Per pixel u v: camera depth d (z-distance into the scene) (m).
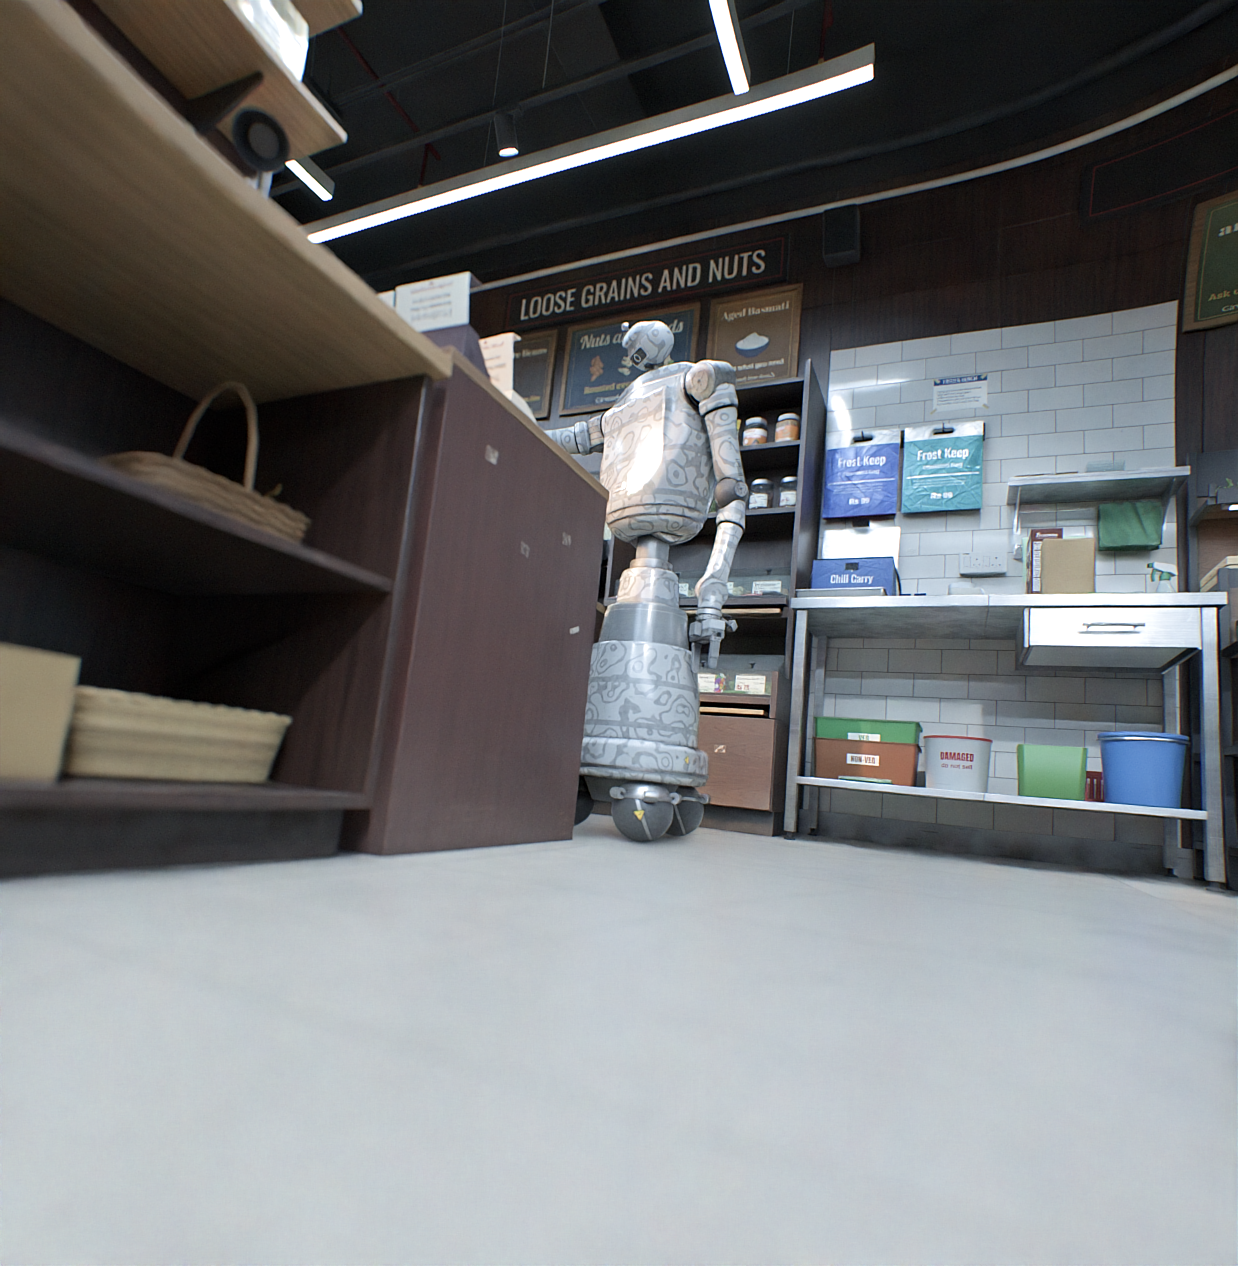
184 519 0.916
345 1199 0.275
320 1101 0.350
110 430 1.299
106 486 0.817
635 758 1.861
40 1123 0.318
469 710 1.390
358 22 3.646
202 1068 0.372
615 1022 0.509
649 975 0.638
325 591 1.259
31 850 0.773
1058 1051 0.528
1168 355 2.834
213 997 0.476
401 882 0.982
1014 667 2.873
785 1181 0.318
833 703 3.131
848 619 2.807
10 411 1.165
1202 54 3.014
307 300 1.086
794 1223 0.287
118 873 0.846
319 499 1.316
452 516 1.332
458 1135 0.332
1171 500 2.745
